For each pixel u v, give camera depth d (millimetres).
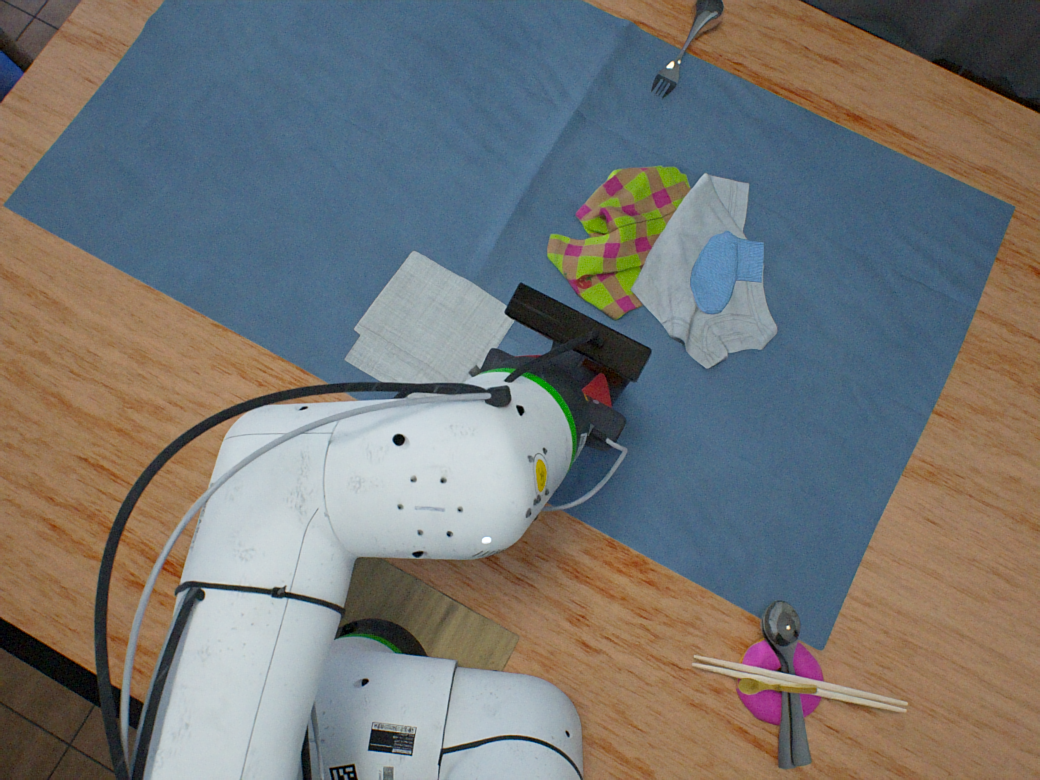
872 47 1122
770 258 1044
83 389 982
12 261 1017
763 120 1090
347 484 445
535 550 952
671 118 1087
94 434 969
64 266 1017
